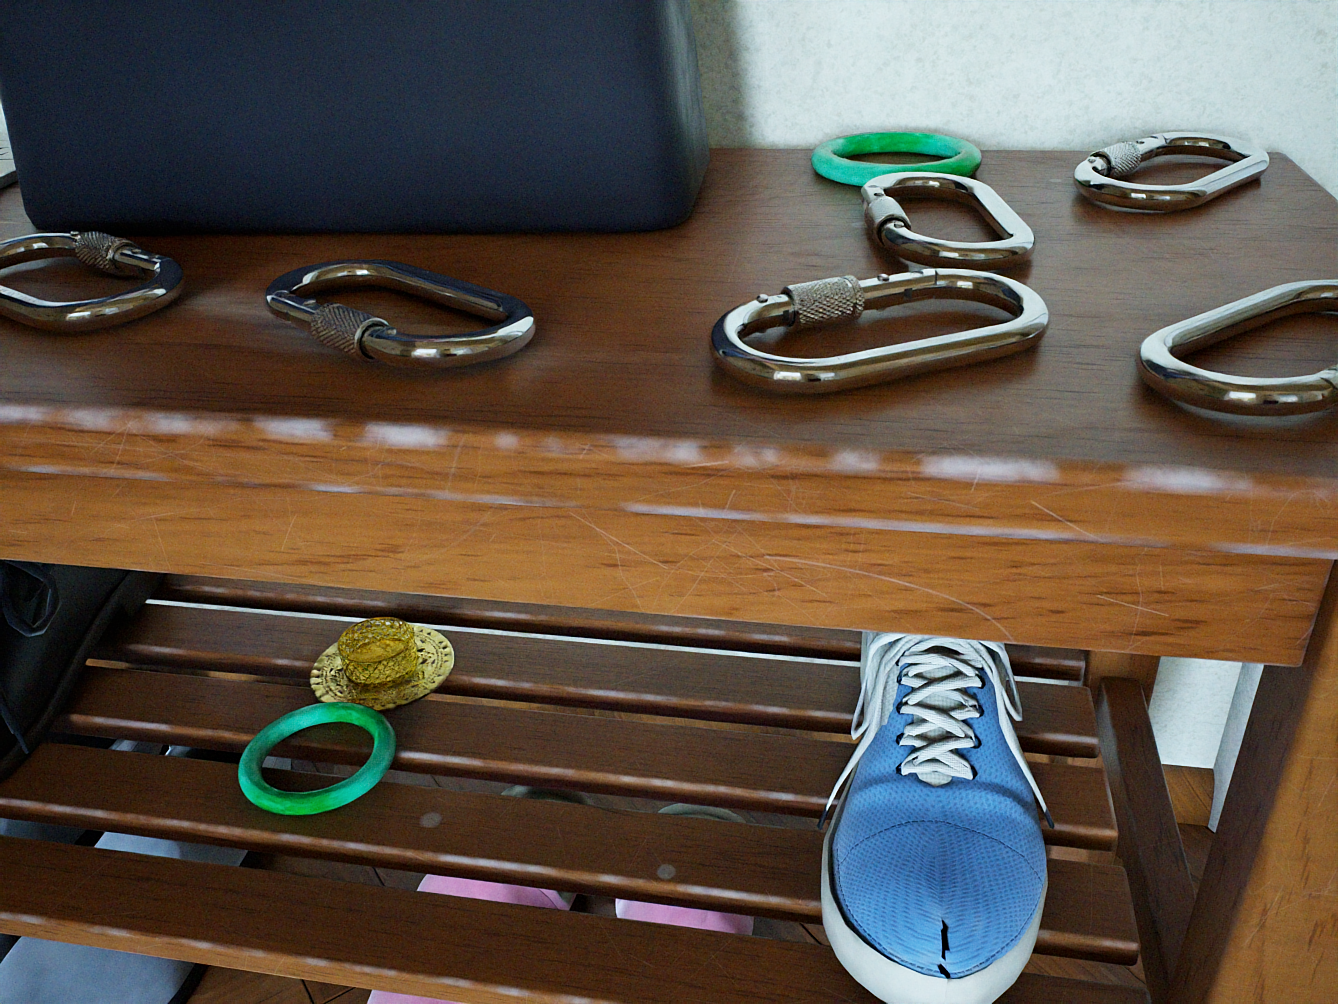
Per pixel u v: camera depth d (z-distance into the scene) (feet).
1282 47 1.761
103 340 1.240
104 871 1.732
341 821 1.804
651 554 1.134
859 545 1.082
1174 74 1.809
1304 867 1.137
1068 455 0.931
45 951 2.095
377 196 1.511
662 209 1.485
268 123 1.485
